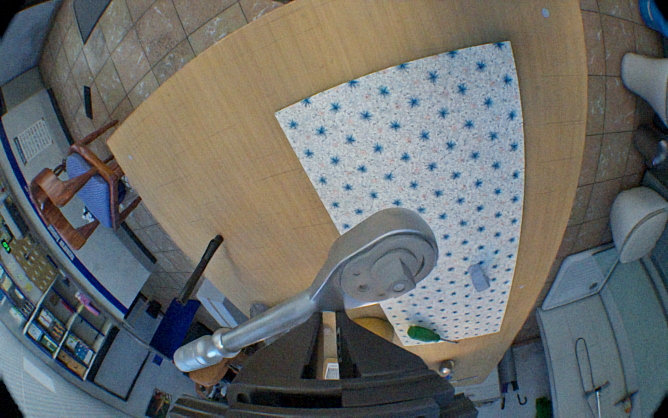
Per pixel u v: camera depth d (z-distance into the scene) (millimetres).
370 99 218
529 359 2070
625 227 692
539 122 194
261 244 384
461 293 382
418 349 573
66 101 1129
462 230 297
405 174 262
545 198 246
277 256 397
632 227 637
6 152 608
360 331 94
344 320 109
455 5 149
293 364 65
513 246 299
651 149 528
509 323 447
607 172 880
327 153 262
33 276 1426
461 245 313
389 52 190
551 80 163
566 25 120
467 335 487
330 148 258
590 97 694
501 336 493
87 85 1040
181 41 888
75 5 575
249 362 64
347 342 84
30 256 1440
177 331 2380
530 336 2213
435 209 284
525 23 138
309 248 370
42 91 908
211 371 2382
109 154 1438
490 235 294
